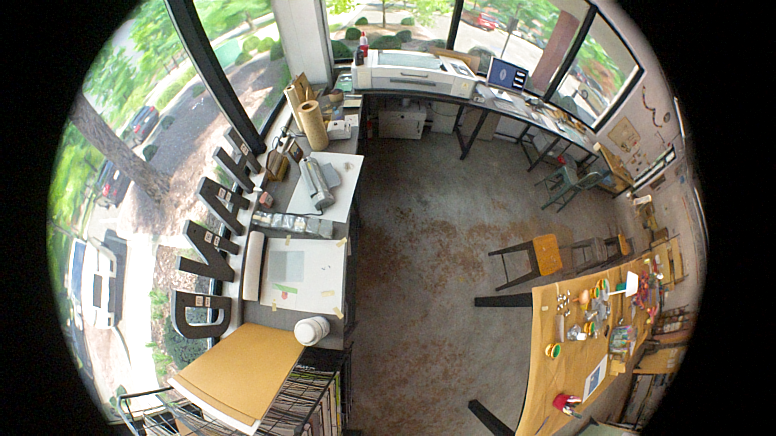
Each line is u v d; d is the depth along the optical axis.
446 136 2.349
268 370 0.487
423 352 1.480
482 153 2.264
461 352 1.462
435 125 2.274
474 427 1.116
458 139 2.175
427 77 1.216
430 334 1.538
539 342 0.694
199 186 0.585
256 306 0.823
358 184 1.735
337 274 0.890
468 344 1.486
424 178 2.090
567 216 1.959
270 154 0.933
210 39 35.926
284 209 1.010
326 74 1.421
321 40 1.076
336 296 0.855
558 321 0.688
